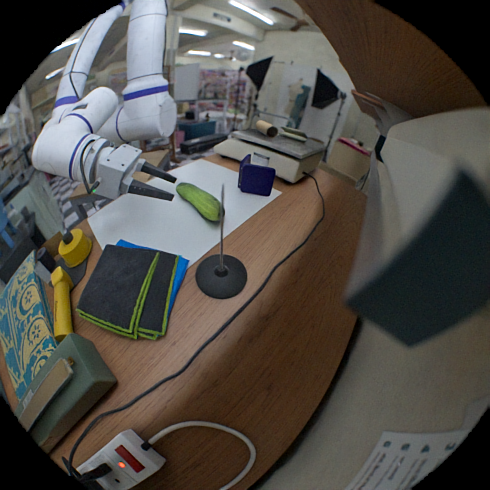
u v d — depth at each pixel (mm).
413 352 112
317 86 1587
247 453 121
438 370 63
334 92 1577
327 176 620
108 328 183
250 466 103
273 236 355
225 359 205
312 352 221
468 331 50
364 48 70
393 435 53
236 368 199
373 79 164
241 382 187
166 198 301
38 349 102
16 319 99
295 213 417
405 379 97
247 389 182
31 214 504
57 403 60
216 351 210
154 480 60
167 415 142
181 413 148
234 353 211
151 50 186
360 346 234
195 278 270
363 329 262
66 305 169
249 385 186
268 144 440
